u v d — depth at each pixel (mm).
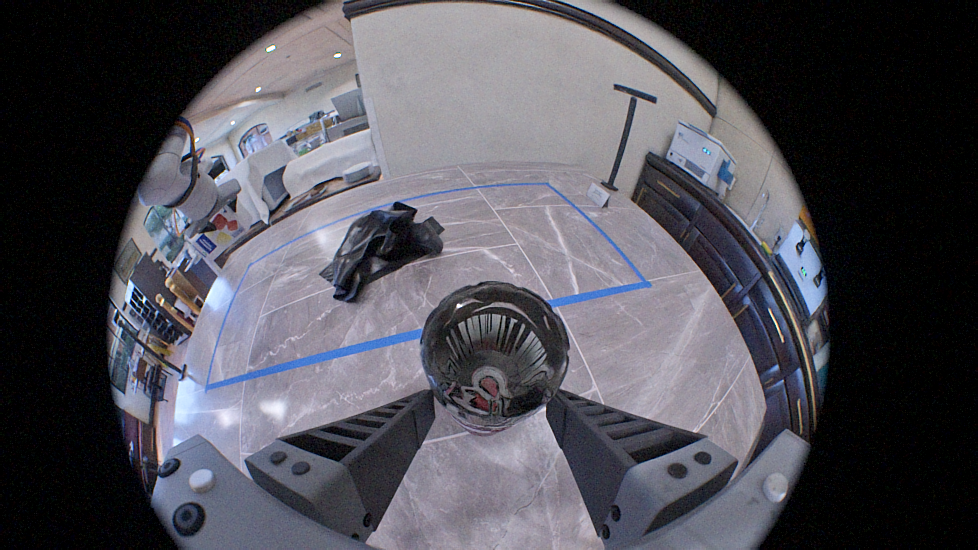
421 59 327
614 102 465
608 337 303
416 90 452
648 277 372
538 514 189
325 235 498
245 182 509
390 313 341
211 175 108
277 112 2144
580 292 350
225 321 368
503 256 399
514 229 448
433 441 242
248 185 532
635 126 558
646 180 815
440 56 327
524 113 592
